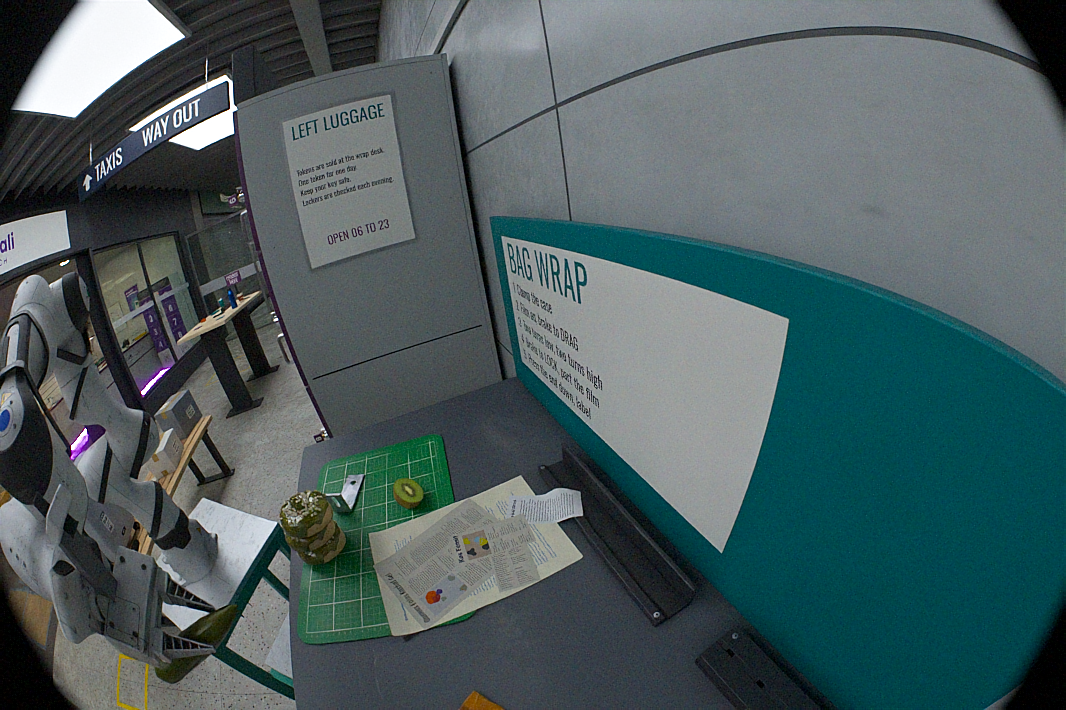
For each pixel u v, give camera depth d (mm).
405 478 610
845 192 173
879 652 141
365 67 673
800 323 214
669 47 247
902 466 149
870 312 159
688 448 381
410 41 1163
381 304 960
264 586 1215
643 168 359
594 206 472
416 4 920
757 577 306
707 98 244
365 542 523
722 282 274
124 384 2362
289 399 2939
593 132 410
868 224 166
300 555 463
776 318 233
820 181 189
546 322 657
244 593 491
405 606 415
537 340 730
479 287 1070
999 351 75
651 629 357
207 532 561
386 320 983
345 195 802
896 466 154
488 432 773
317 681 292
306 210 769
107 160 1019
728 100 227
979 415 91
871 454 174
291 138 671
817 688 205
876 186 148
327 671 309
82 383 269
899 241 147
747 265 244
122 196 2260
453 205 940
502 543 512
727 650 288
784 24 141
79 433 2464
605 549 464
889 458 159
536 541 512
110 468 319
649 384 420
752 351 264
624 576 420
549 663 337
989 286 88
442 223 948
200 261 4916
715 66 219
